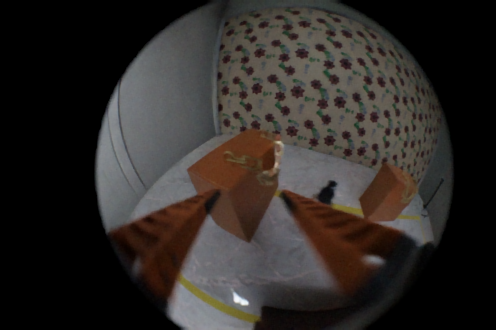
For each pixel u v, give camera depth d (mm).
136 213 168
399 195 187
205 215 63
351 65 274
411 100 177
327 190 175
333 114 464
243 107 570
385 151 452
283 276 172
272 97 498
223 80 483
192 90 455
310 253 215
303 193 366
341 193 375
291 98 480
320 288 142
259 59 378
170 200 271
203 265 160
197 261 163
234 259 192
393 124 342
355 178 454
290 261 201
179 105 419
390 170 206
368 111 381
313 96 447
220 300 103
